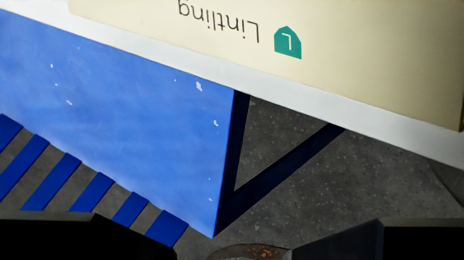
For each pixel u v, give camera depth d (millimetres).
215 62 483
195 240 1901
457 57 311
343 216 1594
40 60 1098
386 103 341
